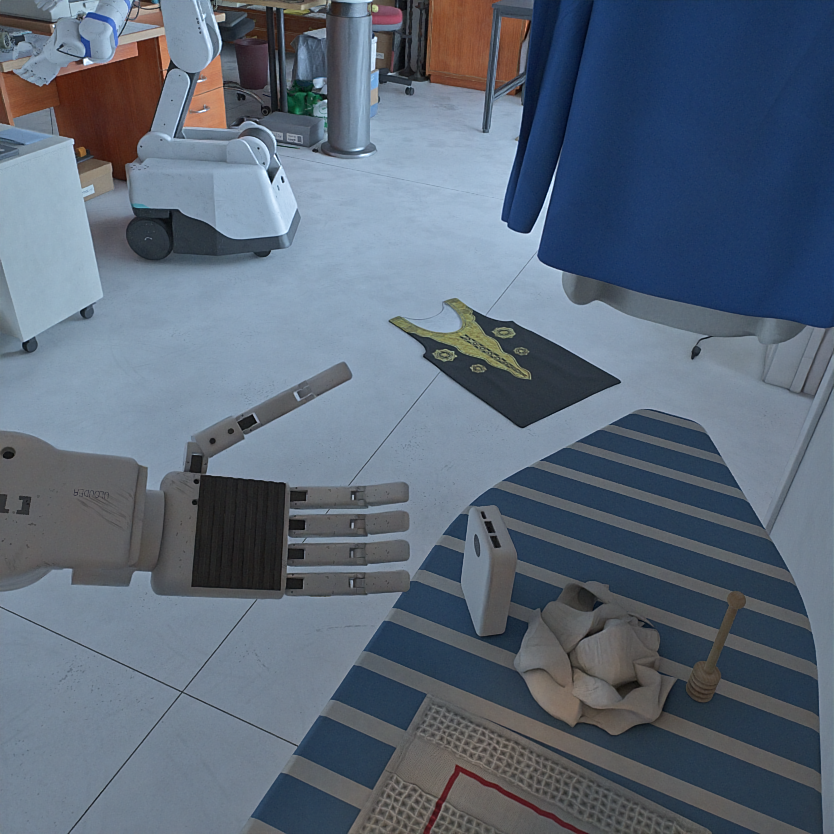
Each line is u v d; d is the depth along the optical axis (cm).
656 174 107.2
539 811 52.2
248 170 302.5
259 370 255.6
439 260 331.4
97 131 379.7
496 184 411.6
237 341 269.8
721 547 73.7
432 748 55.5
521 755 55.4
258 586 50.6
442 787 53.3
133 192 297.7
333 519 53.8
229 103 514.6
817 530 119.6
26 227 238.4
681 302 126.0
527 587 68.6
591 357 272.3
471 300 302.9
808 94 95.0
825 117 95.8
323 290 303.9
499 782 53.7
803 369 255.0
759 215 104.5
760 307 111.0
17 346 260.5
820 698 91.7
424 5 564.0
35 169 235.5
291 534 53.7
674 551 73.0
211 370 254.3
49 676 159.4
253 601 177.6
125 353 260.2
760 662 63.2
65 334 268.2
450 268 325.5
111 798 139.8
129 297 291.9
